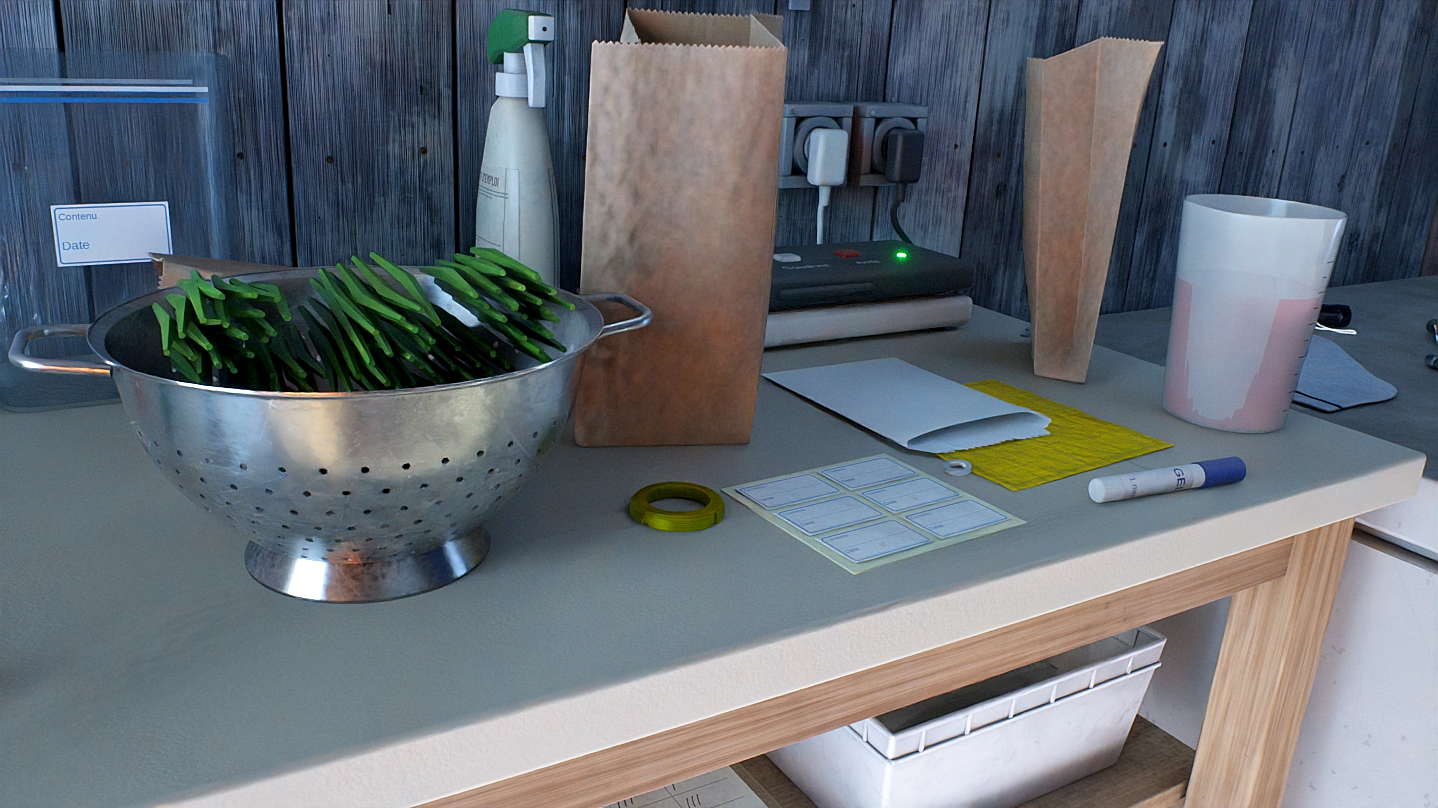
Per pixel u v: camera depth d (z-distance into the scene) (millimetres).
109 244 736
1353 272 1801
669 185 668
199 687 458
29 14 793
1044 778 917
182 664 473
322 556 515
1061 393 912
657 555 596
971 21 1238
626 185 664
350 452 458
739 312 710
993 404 835
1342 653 966
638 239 679
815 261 1030
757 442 767
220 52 864
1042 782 918
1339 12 1578
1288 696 880
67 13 804
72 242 724
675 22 713
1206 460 732
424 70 951
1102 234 902
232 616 513
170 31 842
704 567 586
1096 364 1001
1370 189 1756
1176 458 780
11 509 605
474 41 964
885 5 1174
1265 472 762
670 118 653
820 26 1141
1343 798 980
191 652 483
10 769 402
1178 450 796
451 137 980
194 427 457
